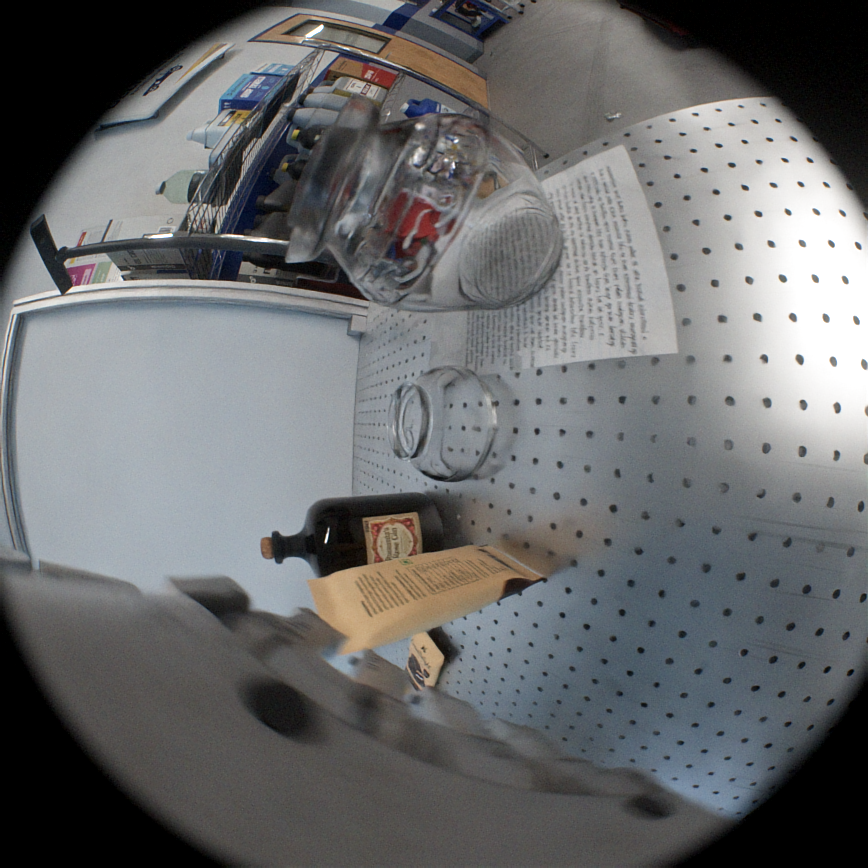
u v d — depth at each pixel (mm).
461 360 320
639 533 160
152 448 381
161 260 365
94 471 283
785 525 79
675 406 142
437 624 164
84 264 280
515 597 249
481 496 293
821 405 61
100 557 277
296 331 551
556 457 220
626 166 132
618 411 176
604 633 170
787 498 80
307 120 421
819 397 62
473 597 179
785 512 80
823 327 52
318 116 421
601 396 187
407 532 311
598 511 188
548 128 924
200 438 449
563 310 209
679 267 126
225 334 458
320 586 175
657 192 121
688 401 138
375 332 555
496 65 1086
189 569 428
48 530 169
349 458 653
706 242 104
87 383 258
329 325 594
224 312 448
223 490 484
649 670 133
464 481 316
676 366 140
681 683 109
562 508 214
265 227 456
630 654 149
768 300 80
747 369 101
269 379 530
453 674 328
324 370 600
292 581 578
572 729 169
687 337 131
